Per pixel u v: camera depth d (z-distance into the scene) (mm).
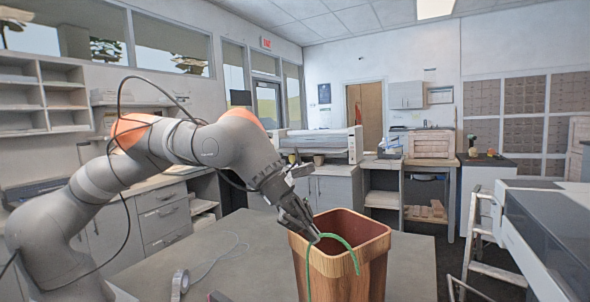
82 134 1923
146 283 969
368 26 4462
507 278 1405
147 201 1855
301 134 2444
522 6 3773
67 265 715
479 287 1721
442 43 4345
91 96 1861
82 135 1923
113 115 2130
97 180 692
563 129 3757
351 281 609
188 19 2841
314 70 5542
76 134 1887
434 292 827
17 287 1210
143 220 1824
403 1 3474
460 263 2016
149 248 1861
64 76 1810
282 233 1355
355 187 2040
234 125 515
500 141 4162
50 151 1742
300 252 677
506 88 4022
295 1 3306
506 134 4115
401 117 4854
